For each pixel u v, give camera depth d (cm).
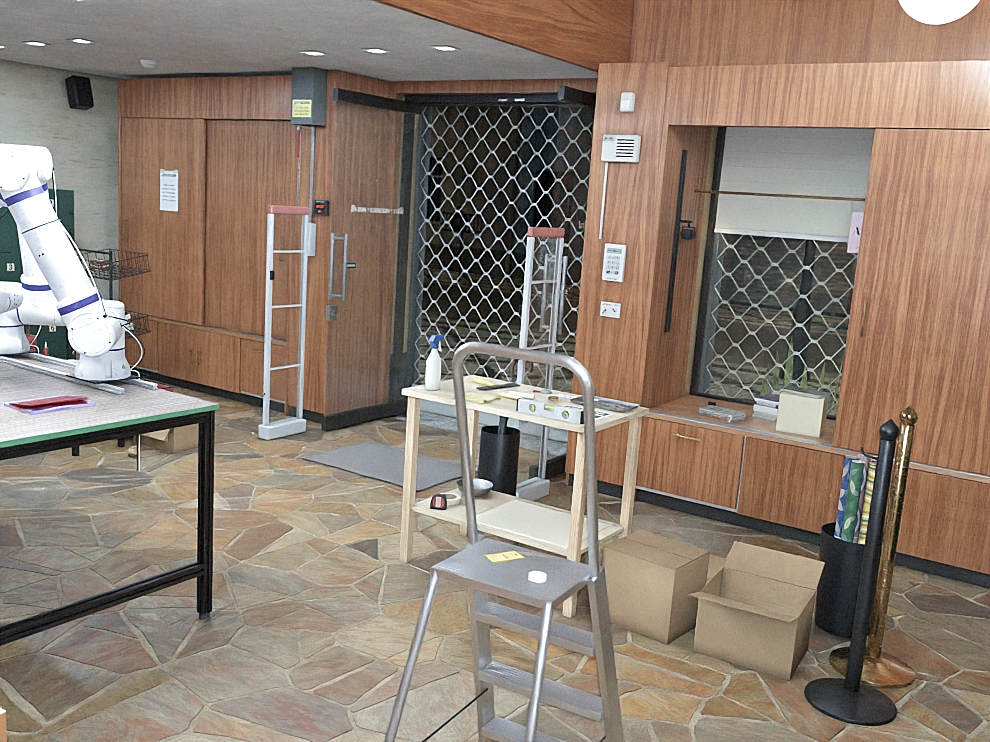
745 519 502.6
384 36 475.6
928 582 443.1
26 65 705.2
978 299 425.5
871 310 451.4
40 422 302.1
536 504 435.1
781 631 338.3
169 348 745.9
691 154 527.2
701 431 505.4
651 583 362.2
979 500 433.8
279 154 661.5
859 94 442.7
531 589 207.4
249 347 694.4
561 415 370.9
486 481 449.6
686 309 556.2
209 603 356.0
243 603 371.6
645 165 506.0
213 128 695.8
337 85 620.9
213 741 278.5
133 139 742.8
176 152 716.3
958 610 412.2
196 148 703.3
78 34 539.7
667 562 361.1
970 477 434.8
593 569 217.0
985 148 417.2
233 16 447.7
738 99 474.4
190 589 381.0
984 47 460.1
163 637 339.6
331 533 454.4
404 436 645.3
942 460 441.4
